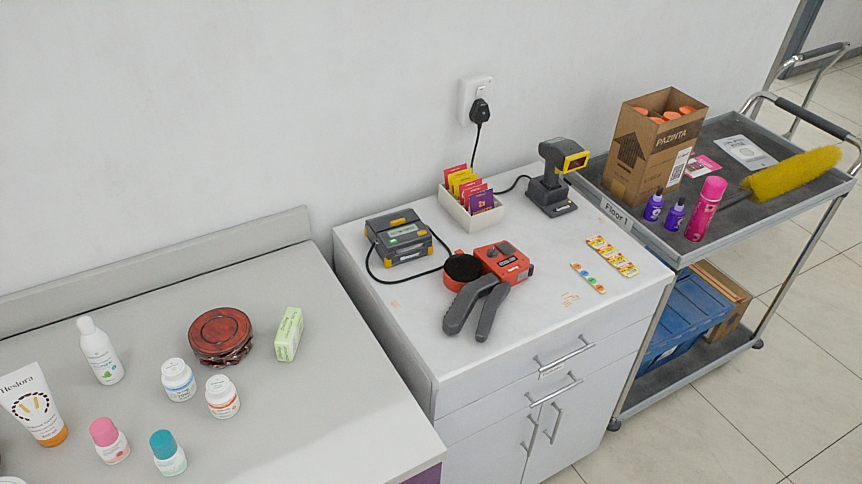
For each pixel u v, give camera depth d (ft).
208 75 3.816
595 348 4.887
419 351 4.070
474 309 4.363
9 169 3.559
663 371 7.067
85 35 3.343
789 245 9.560
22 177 3.623
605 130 6.183
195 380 3.917
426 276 4.590
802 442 7.015
